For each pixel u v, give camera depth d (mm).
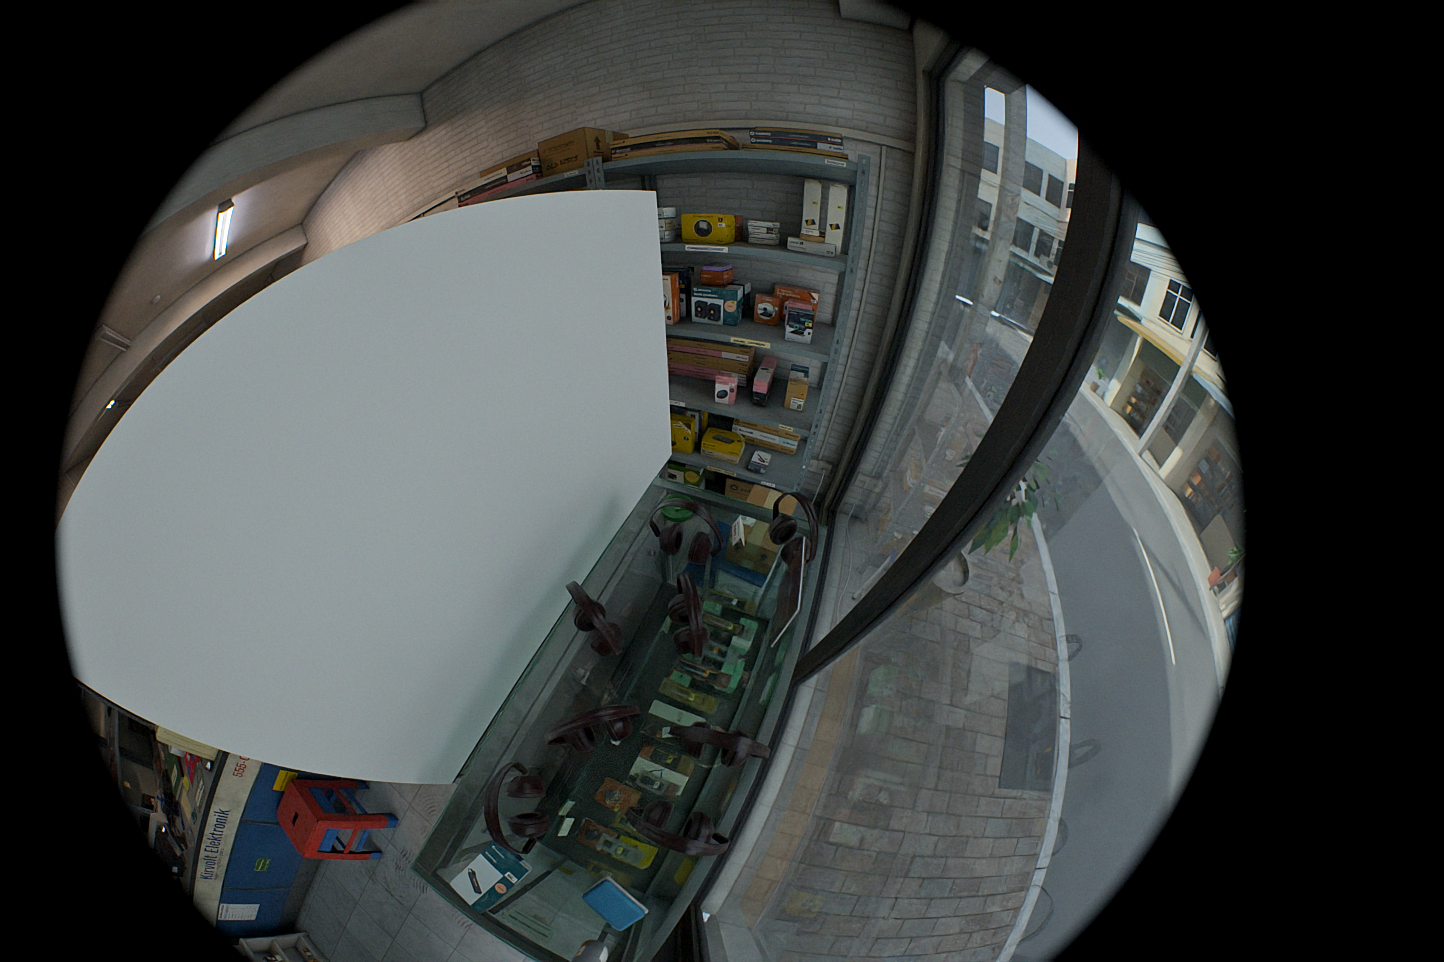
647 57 440
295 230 1423
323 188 1058
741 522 836
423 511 471
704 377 1584
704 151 602
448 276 342
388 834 974
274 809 591
